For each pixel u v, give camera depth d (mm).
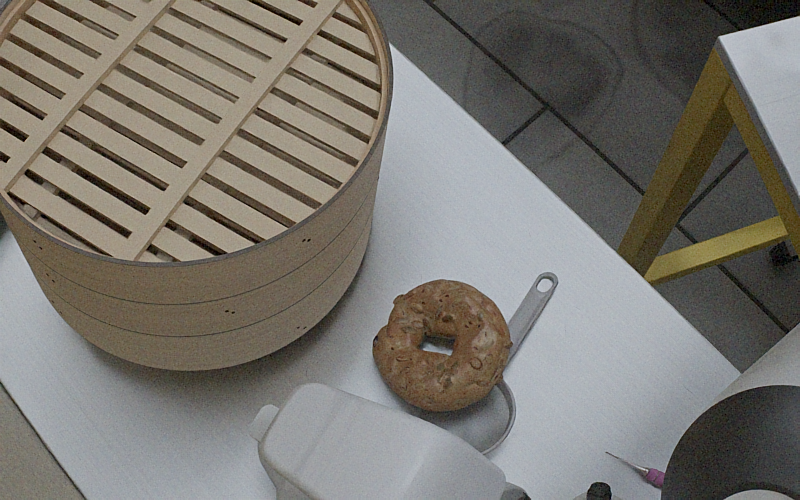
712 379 651
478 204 704
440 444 350
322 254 561
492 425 633
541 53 1703
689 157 924
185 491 631
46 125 528
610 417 644
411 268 687
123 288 513
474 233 695
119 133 597
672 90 1672
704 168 964
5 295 685
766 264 1548
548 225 696
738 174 1609
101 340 607
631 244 1183
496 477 378
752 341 1500
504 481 384
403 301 653
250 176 534
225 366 629
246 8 589
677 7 1738
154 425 648
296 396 374
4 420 595
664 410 645
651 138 1637
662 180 1015
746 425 269
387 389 655
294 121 554
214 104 554
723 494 266
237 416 650
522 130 1646
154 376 661
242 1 592
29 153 519
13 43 560
